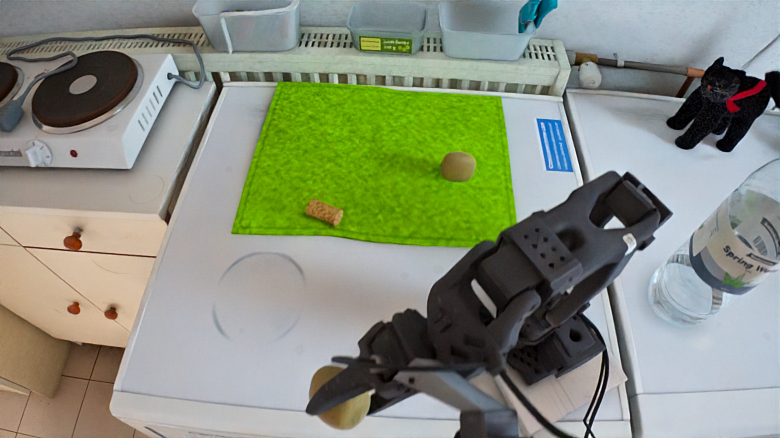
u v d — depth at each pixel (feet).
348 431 1.518
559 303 1.262
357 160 2.186
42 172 2.128
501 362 0.840
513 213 2.029
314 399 1.005
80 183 2.090
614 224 2.023
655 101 2.528
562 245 0.927
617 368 1.585
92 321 3.452
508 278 0.884
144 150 2.216
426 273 1.867
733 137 2.212
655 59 2.644
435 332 0.948
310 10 2.523
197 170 2.153
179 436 1.703
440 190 2.093
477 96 2.466
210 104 2.501
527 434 1.476
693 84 2.771
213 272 1.846
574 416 1.549
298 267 1.868
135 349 1.648
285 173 2.133
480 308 0.963
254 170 2.140
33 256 2.498
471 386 0.840
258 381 1.602
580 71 2.500
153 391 1.563
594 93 2.535
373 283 1.837
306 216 1.996
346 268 1.873
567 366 1.369
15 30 2.595
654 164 2.242
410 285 1.835
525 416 1.492
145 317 1.724
